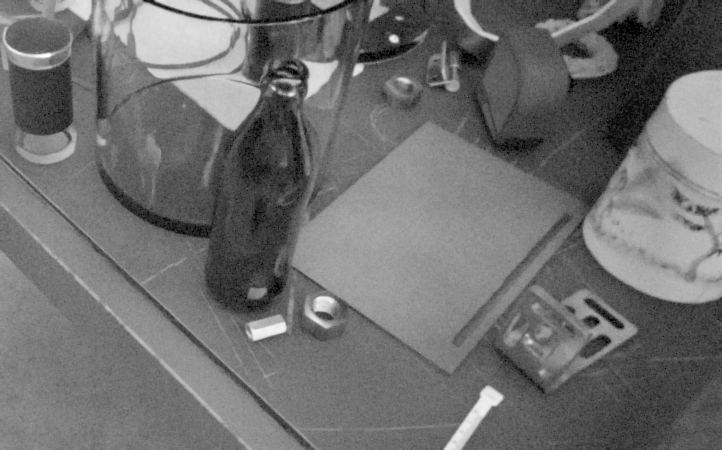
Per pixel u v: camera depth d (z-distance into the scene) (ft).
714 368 1.878
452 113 2.468
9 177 2.240
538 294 1.702
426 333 1.896
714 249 1.864
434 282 2.002
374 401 1.779
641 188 1.911
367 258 2.046
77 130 2.350
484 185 2.244
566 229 2.142
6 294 5.812
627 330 1.914
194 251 2.052
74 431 5.104
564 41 2.445
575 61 2.582
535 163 2.328
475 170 2.284
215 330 1.889
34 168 2.235
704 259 1.891
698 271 1.921
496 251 2.079
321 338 1.873
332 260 2.037
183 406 1.872
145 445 5.059
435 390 1.805
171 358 1.860
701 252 1.880
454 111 2.475
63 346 5.530
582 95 2.550
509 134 2.288
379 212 2.158
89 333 2.118
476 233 2.119
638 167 1.919
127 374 2.048
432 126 2.407
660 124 1.852
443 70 2.499
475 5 2.881
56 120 2.144
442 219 2.149
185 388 1.816
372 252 2.060
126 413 5.203
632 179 1.939
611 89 2.575
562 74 2.197
